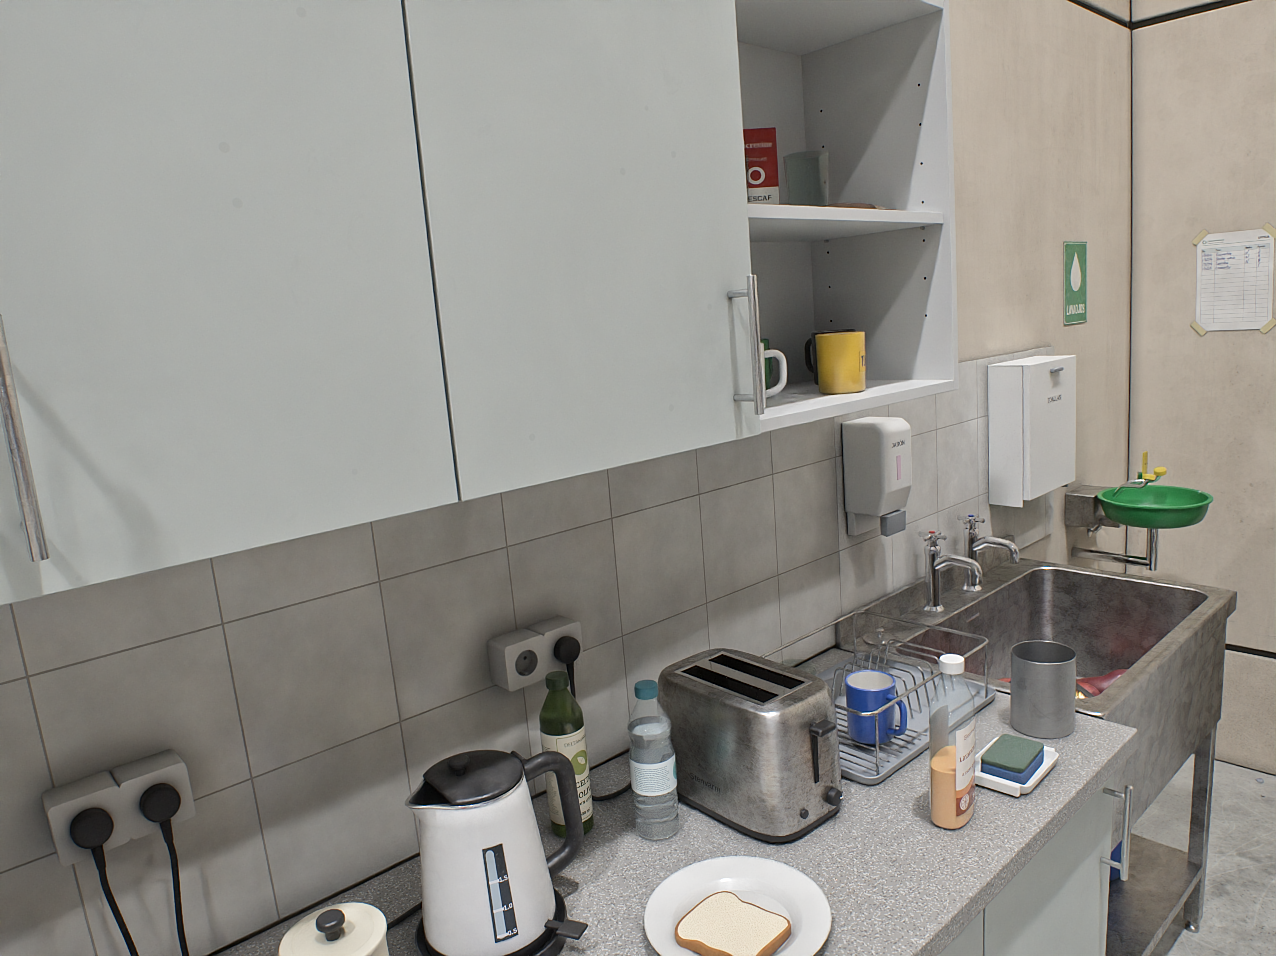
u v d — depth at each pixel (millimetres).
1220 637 1927
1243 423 2665
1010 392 2167
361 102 753
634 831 1238
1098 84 2552
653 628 1492
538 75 871
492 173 846
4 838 884
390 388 795
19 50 585
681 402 1043
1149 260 2780
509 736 1310
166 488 676
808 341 1627
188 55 658
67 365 624
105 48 620
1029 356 2355
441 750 1233
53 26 597
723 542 1591
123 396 650
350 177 752
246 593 1035
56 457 624
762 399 1074
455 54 808
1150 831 2553
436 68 797
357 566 1126
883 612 1943
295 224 725
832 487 1800
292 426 738
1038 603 2266
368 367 779
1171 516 2357
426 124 795
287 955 845
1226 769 2835
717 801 1232
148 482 667
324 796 1121
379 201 772
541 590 1327
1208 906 2215
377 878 1171
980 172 2120
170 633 981
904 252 1528
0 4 575
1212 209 2620
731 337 1091
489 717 1283
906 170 1495
